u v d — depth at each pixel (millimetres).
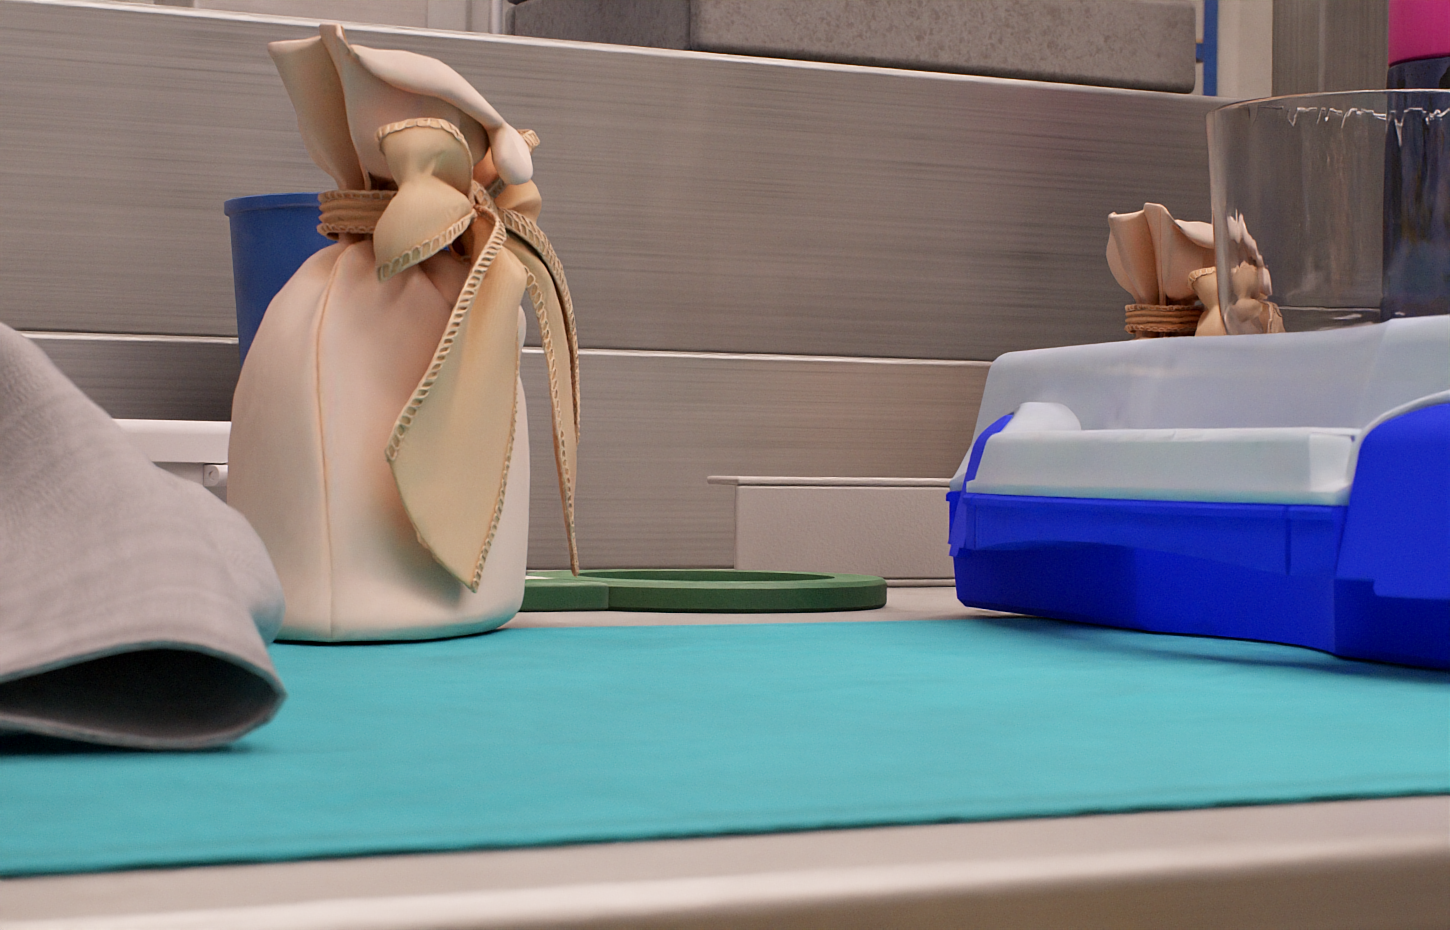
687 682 382
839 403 843
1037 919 229
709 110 877
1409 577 401
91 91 787
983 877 227
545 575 622
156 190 796
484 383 477
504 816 245
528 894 210
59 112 783
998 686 388
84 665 304
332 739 303
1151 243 797
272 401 471
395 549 464
